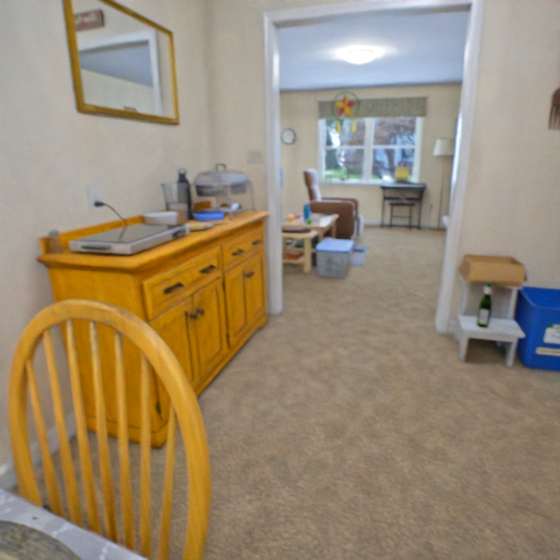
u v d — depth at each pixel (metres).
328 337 2.563
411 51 4.198
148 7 1.874
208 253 1.816
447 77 5.475
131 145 1.866
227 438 1.623
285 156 7.186
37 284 1.420
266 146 2.549
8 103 1.239
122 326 0.564
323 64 4.808
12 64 1.235
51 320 0.616
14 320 1.337
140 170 1.952
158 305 1.470
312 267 4.264
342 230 5.389
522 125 2.092
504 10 1.945
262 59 2.392
